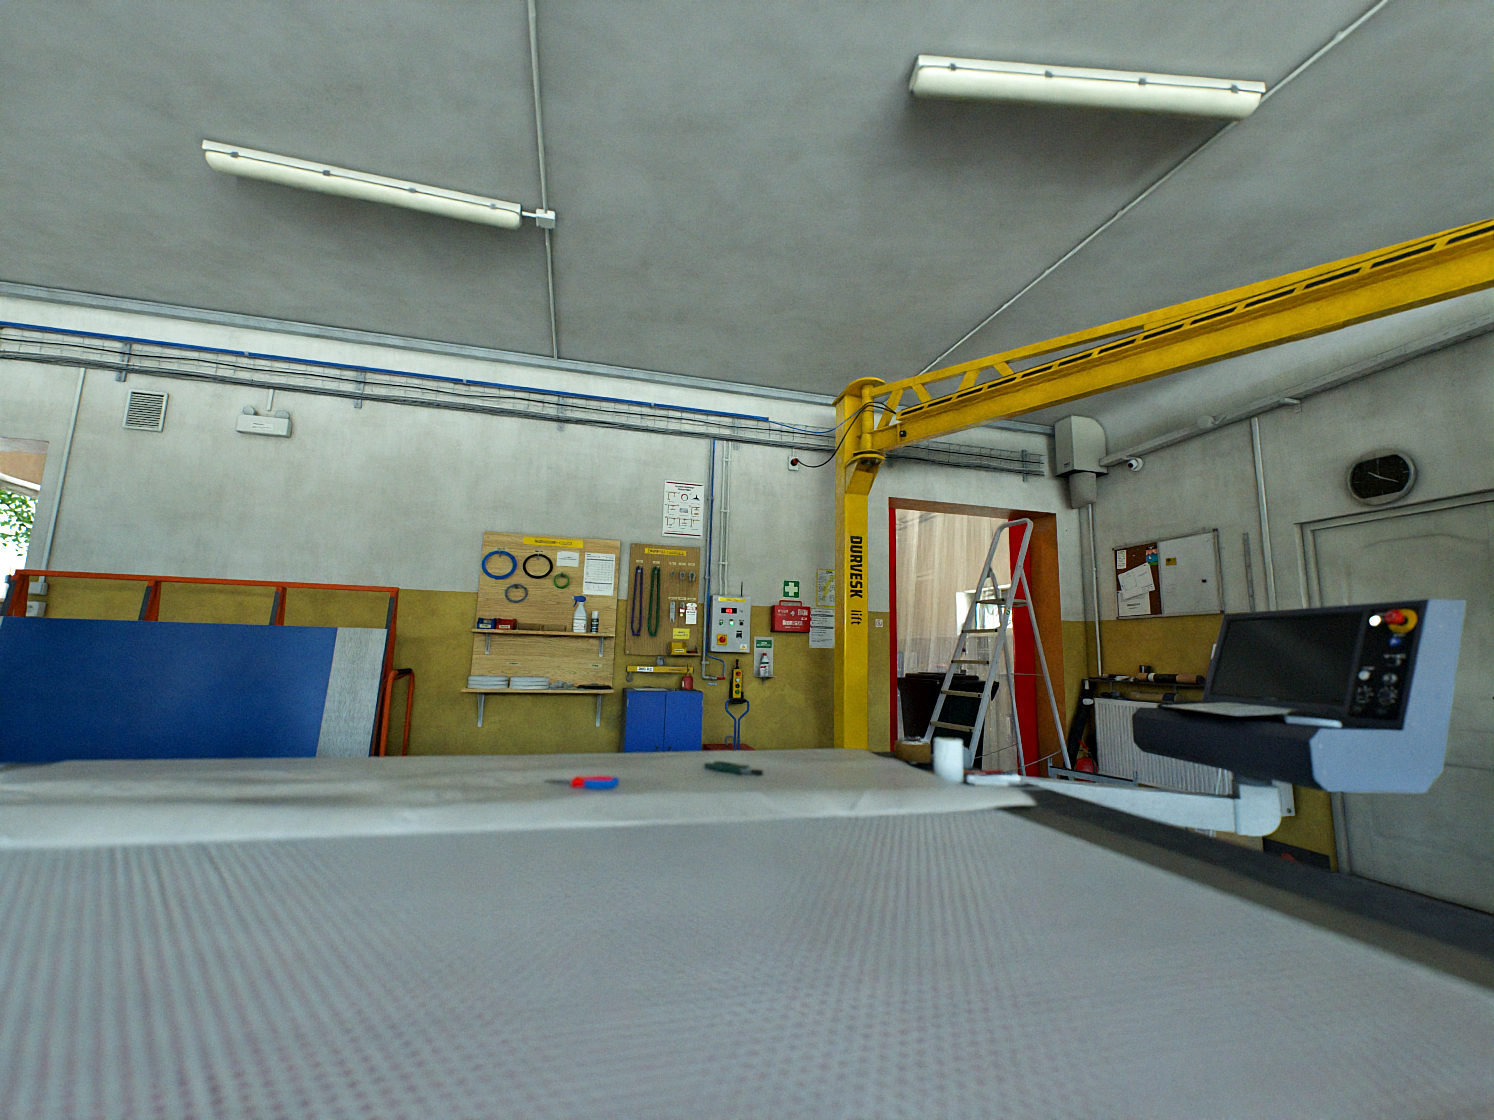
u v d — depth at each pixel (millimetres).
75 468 3813
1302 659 1869
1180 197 2863
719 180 2836
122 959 567
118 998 504
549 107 2478
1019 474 5581
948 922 692
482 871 811
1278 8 2033
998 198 2899
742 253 3346
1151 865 915
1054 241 3184
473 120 2549
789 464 5001
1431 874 3293
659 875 818
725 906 719
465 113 2517
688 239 3245
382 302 3919
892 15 2088
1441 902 3230
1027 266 3391
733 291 3698
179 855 840
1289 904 778
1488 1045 489
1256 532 4176
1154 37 2138
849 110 2455
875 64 2262
